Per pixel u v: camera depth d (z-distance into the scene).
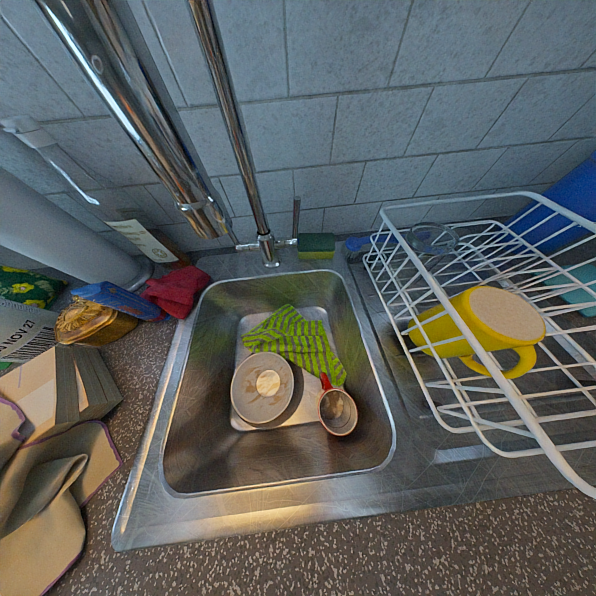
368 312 0.287
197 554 0.155
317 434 0.285
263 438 0.297
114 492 0.180
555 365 0.226
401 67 0.188
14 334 0.222
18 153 0.215
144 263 0.361
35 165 0.227
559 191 0.267
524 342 0.135
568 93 0.223
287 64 0.178
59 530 0.158
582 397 0.205
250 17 0.153
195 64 0.171
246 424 0.342
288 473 0.190
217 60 0.126
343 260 0.349
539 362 0.231
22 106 0.182
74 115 0.192
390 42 0.173
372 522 0.160
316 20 0.157
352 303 0.292
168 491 0.177
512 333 0.138
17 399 0.182
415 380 0.227
